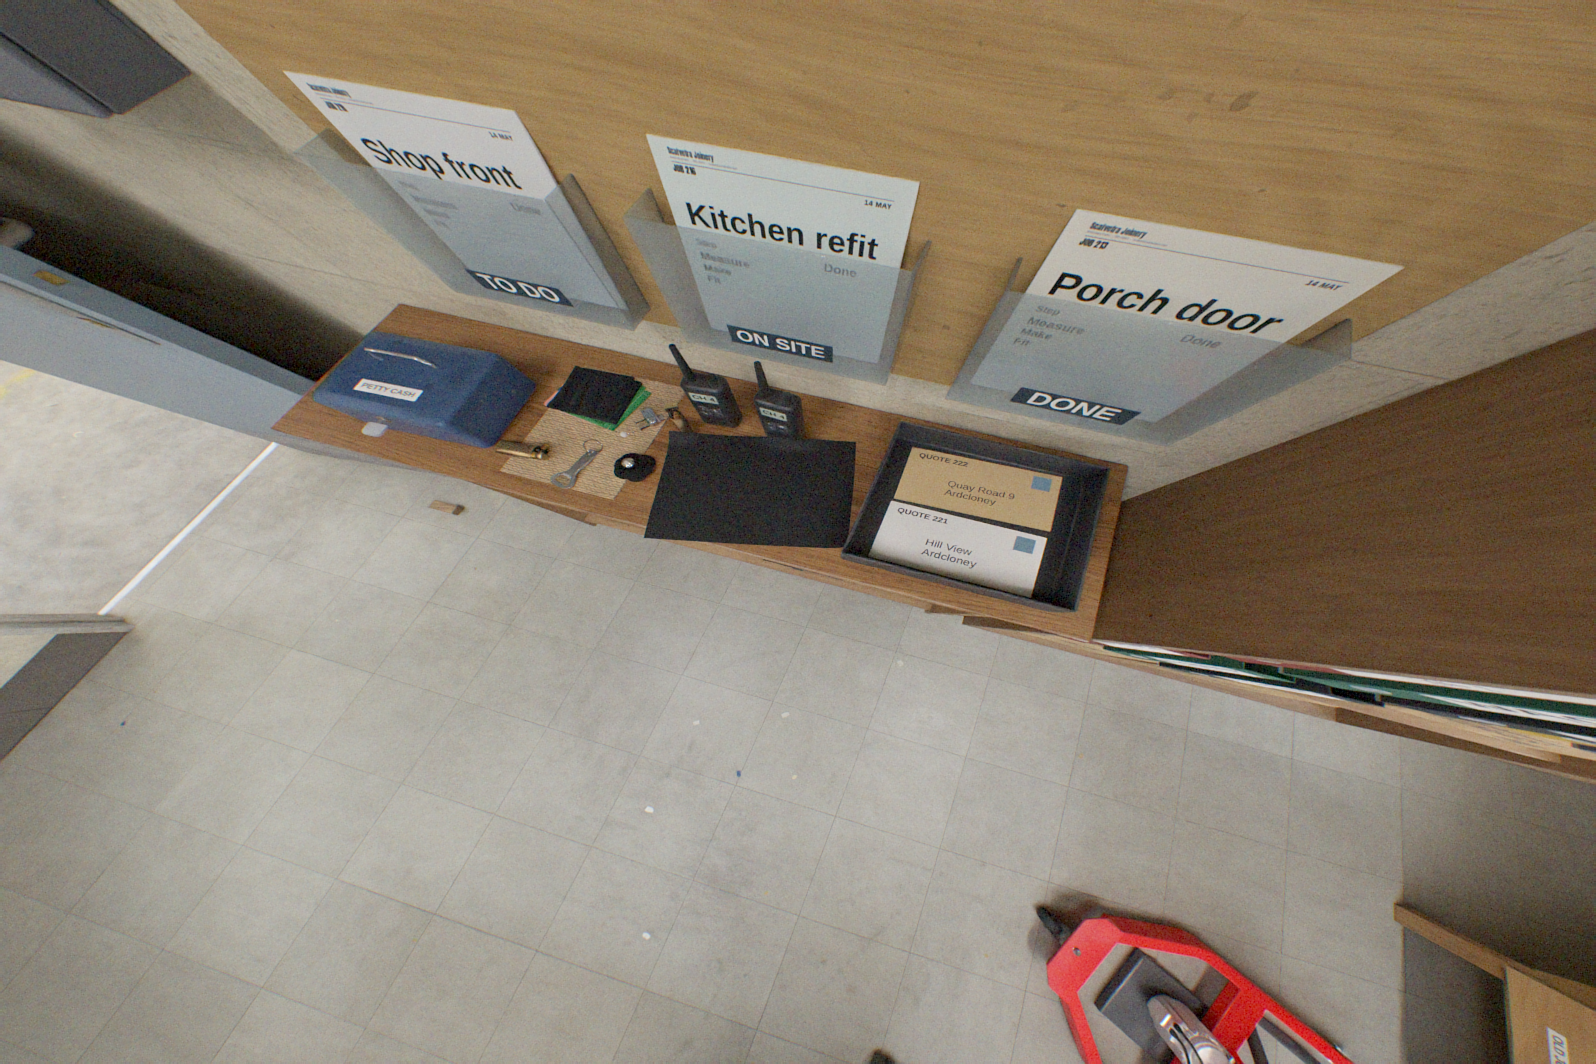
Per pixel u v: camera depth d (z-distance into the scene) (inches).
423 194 15.13
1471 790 47.43
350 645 52.39
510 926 43.01
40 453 61.47
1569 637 9.62
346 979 41.56
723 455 24.46
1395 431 14.79
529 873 44.53
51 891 43.87
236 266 29.68
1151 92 8.75
